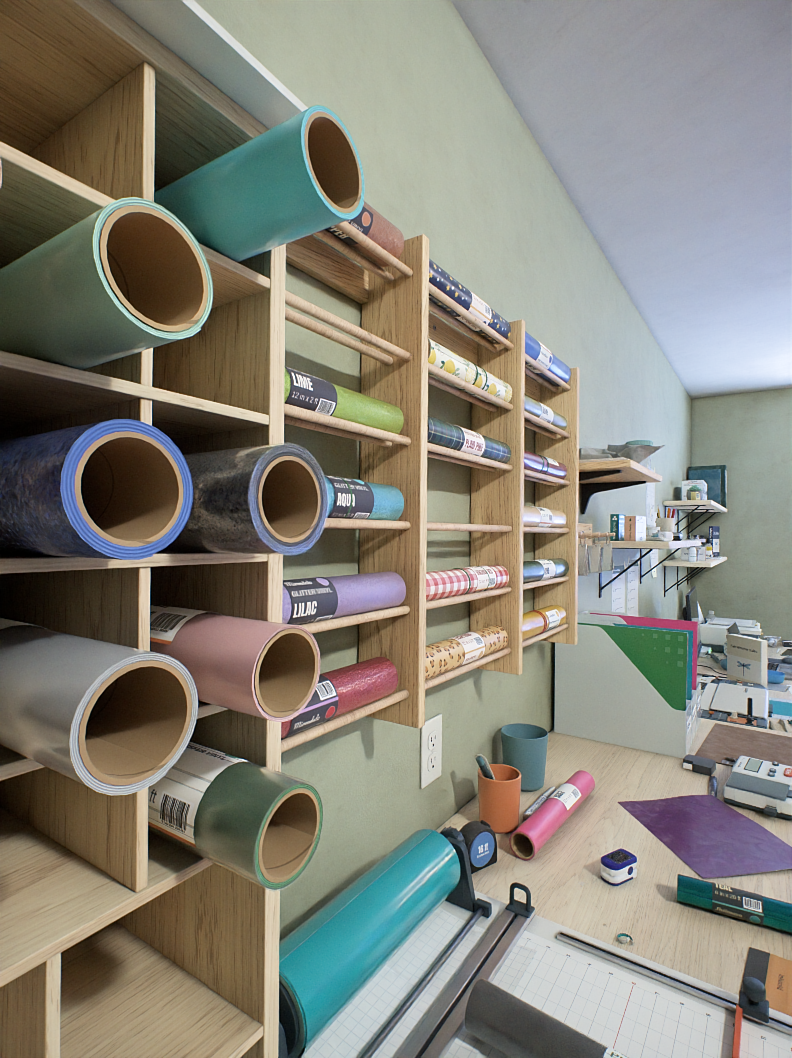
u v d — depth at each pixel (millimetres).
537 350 1177
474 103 1142
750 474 3887
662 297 2362
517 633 1075
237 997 342
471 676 1146
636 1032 591
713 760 1304
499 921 743
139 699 229
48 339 219
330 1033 582
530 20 1096
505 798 1004
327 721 647
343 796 807
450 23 1056
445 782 1058
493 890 850
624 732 1436
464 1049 568
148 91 268
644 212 1743
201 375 366
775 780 1146
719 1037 586
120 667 190
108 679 187
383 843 890
